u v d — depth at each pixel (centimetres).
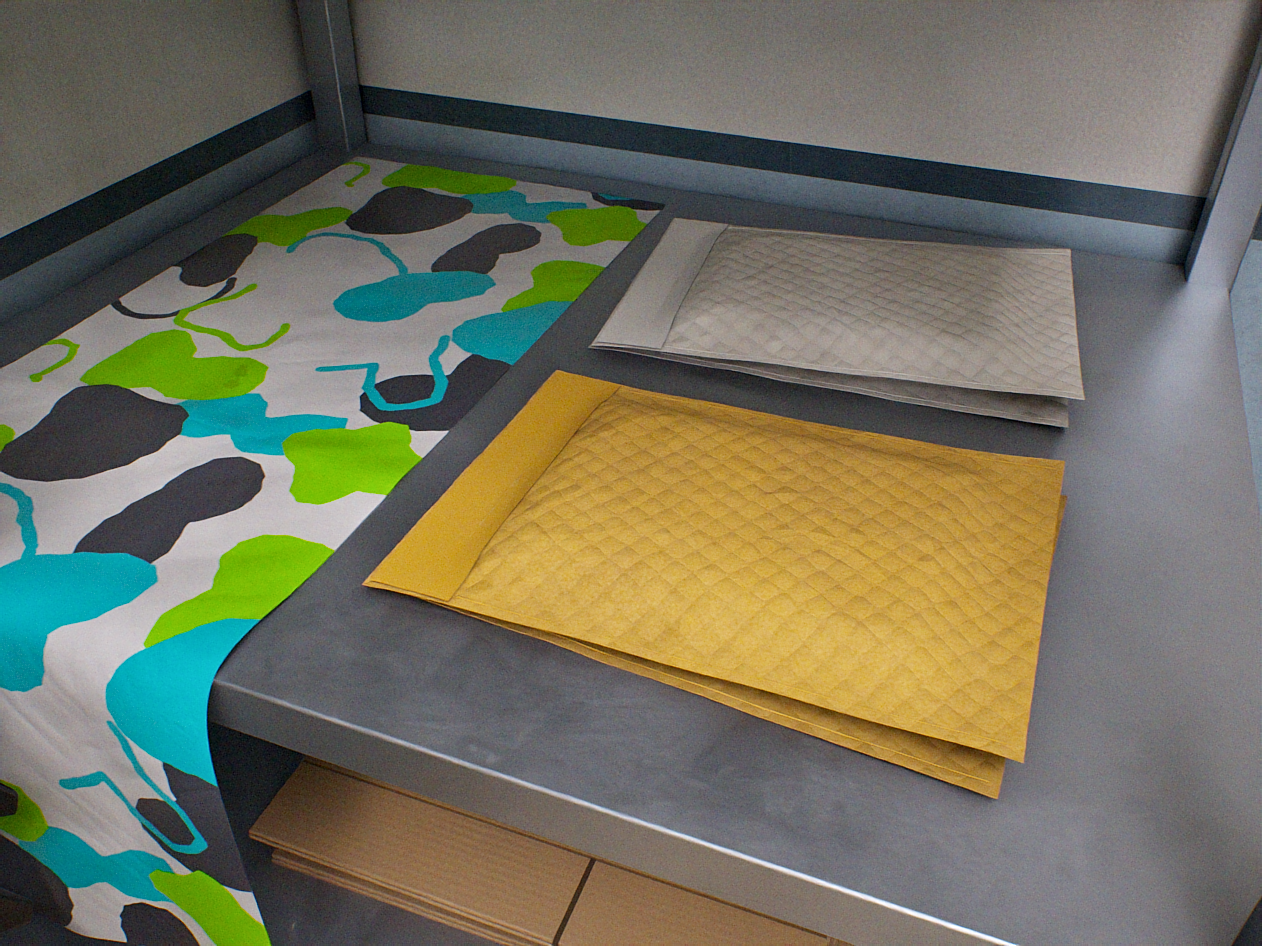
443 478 55.4
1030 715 42.8
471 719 42.5
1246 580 49.4
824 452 53.1
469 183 87.9
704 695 43.3
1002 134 77.6
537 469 54.0
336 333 67.4
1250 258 76.1
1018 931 35.4
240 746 88.9
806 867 37.2
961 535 48.2
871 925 37.0
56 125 70.2
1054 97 75.0
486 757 41.0
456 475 55.6
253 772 86.8
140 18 74.7
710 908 74.5
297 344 66.1
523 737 41.8
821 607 44.1
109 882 56.3
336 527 51.9
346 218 81.7
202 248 77.4
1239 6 68.2
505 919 73.7
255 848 81.1
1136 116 73.8
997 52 74.7
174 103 79.2
